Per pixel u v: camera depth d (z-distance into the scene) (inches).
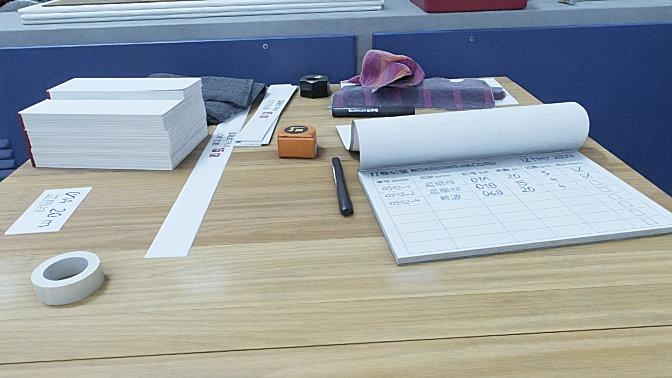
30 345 15.51
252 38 40.96
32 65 41.47
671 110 44.10
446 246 19.01
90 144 26.83
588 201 21.71
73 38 41.20
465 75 42.47
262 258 19.26
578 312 16.01
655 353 14.39
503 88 37.95
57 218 22.52
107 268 19.01
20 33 40.96
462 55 41.77
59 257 18.46
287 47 41.24
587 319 15.72
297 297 17.13
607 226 19.88
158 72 41.90
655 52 41.95
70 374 14.42
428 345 14.96
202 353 14.99
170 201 23.67
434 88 35.38
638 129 44.79
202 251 19.82
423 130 24.42
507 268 18.19
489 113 25.21
